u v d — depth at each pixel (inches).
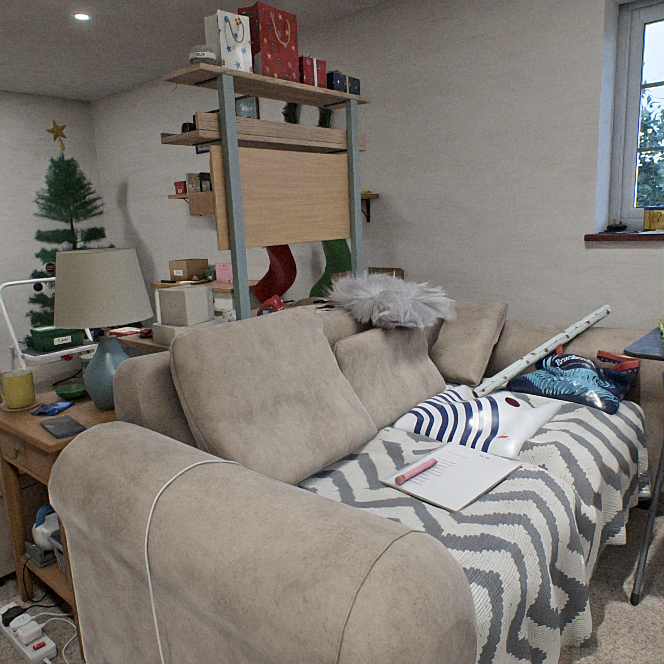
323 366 63.69
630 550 72.94
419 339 80.74
